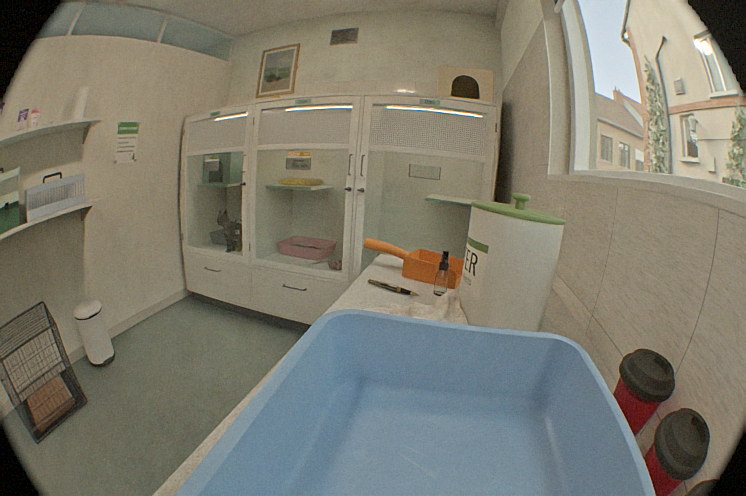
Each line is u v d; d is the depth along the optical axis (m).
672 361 0.196
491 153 1.440
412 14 1.791
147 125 1.577
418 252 0.800
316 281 1.895
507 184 1.623
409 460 0.241
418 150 1.535
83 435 0.659
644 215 0.313
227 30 1.962
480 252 0.465
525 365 0.313
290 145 1.701
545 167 0.888
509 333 0.313
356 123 1.574
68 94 0.715
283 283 1.965
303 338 0.282
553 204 0.799
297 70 2.148
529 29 0.888
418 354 0.335
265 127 1.717
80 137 0.986
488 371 0.322
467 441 0.263
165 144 1.824
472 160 1.477
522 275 0.427
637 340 0.297
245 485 0.147
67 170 0.954
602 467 0.144
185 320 1.983
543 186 0.911
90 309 1.148
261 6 1.628
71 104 0.786
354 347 0.346
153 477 0.707
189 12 1.375
